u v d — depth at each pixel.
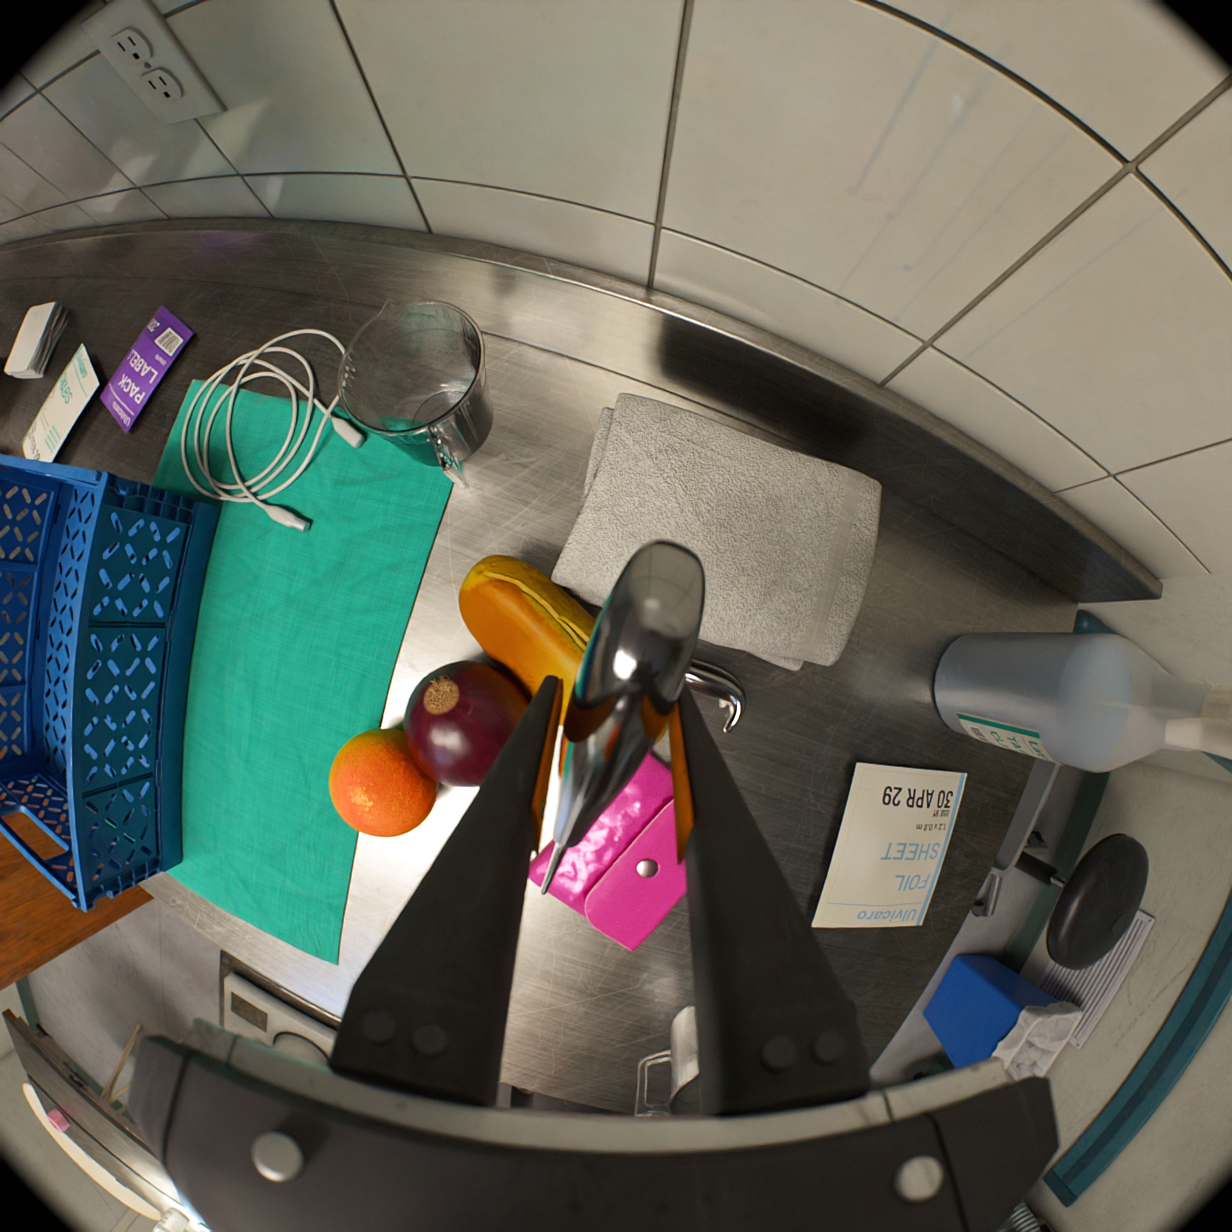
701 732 0.110
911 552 0.374
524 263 0.266
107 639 0.253
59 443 0.333
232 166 0.199
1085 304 0.137
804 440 0.359
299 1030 1.161
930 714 0.373
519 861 0.078
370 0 0.089
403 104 0.155
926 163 0.121
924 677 0.373
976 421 0.259
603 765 0.113
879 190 0.144
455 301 0.324
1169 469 0.183
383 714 0.359
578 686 0.107
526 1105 0.455
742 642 0.306
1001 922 1.315
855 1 0.069
